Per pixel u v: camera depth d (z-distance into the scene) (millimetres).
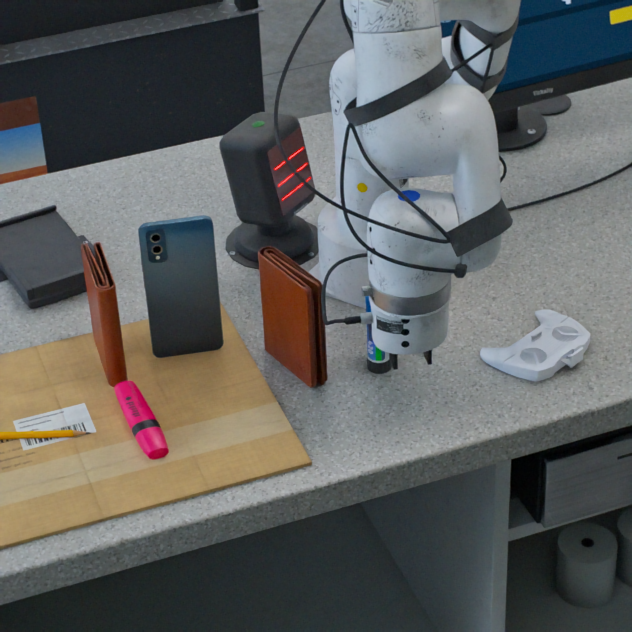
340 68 1772
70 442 1714
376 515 2237
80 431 1719
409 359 1808
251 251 1966
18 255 1980
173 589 2180
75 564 1594
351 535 2247
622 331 1832
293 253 1965
